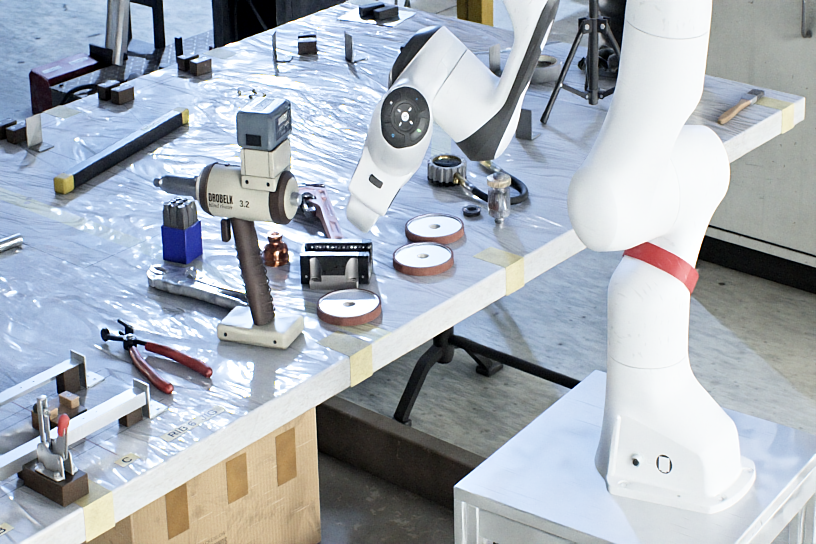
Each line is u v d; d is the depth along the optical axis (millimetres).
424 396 4331
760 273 4864
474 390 4349
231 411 2481
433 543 3444
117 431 2440
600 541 2326
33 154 3425
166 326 2729
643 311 2371
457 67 2499
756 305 4715
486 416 4231
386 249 2961
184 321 2742
